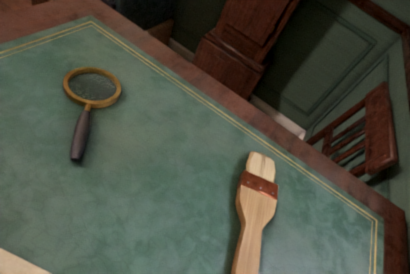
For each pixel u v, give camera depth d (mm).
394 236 495
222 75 1677
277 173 474
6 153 321
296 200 454
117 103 430
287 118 1971
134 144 398
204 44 1605
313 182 496
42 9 493
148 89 475
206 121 483
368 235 470
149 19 1618
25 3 1757
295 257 389
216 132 477
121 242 312
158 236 333
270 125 548
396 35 1381
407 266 463
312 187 487
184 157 418
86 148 365
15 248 272
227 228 375
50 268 273
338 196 500
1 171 308
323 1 1435
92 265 288
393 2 1308
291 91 1832
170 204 364
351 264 419
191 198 381
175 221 352
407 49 1135
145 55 527
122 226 323
